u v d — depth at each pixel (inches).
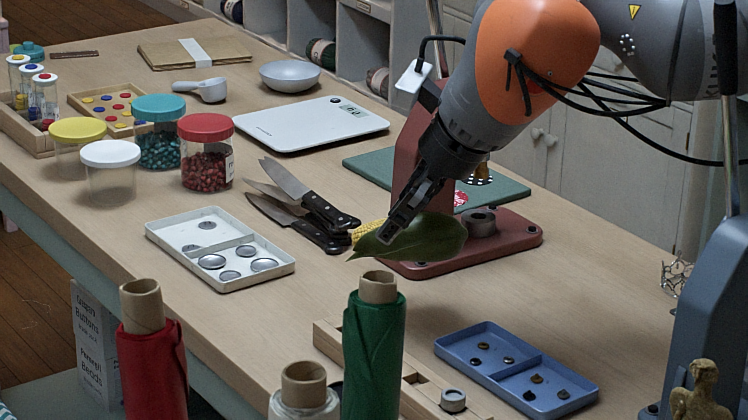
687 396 54.79
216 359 66.82
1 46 148.42
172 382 47.98
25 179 83.60
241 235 77.11
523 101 61.25
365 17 190.94
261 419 67.53
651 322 69.70
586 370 65.42
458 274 73.86
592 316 70.11
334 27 203.95
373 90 188.08
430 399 60.57
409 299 71.24
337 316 66.90
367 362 49.91
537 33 59.24
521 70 59.90
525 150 157.72
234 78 100.51
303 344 66.94
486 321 67.96
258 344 66.84
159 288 47.26
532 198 82.87
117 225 78.22
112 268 74.98
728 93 55.93
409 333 68.13
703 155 137.63
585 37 59.77
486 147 63.64
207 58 102.54
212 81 96.60
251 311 69.73
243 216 79.67
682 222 139.80
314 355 66.04
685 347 58.18
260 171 85.52
